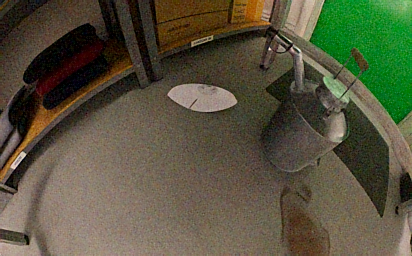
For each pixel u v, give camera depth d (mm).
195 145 409
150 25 366
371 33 338
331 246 221
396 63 258
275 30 211
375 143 405
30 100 344
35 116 310
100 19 498
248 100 507
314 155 262
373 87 513
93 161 365
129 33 340
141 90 527
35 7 145
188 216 306
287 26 707
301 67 227
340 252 198
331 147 226
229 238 277
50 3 224
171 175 360
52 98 294
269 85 559
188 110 475
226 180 357
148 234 275
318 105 225
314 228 266
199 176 362
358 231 217
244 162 383
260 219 300
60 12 303
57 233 215
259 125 450
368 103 281
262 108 489
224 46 732
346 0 349
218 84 548
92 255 212
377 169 329
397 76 288
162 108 478
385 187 270
